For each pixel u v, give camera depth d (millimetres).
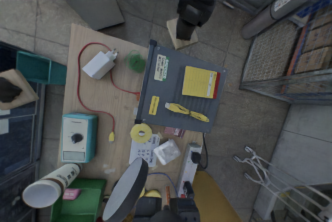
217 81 229
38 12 874
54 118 1022
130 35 1038
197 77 218
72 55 254
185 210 111
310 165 1324
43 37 906
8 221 856
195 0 153
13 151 818
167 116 226
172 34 280
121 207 186
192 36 292
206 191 1152
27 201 210
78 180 296
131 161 328
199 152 341
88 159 270
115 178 327
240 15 1236
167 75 212
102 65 237
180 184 350
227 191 1670
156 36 1088
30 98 240
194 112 234
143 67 291
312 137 1354
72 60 255
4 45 654
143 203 120
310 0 834
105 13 821
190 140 360
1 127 725
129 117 305
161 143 340
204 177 1371
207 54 1231
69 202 306
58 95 997
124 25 1014
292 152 1511
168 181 369
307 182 1319
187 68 211
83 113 279
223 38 1239
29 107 852
